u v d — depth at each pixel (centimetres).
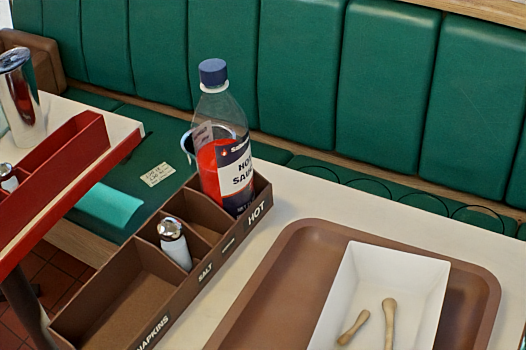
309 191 87.3
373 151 131.5
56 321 59.8
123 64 152.9
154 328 64.2
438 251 77.6
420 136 124.5
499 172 119.0
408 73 117.7
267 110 138.8
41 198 83.0
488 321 65.5
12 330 149.3
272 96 135.5
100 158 93.9
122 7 143.8
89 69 161.3
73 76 167.3
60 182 86.4
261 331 67.5
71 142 86.4
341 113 129.3
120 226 125.8
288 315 69.3
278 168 91.5
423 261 70.1
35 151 89.6
